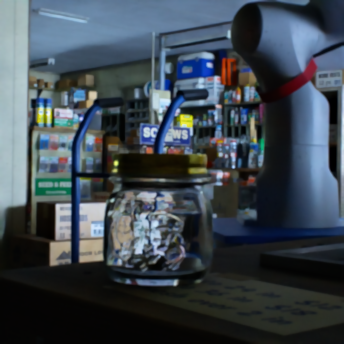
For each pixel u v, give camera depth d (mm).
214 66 10529
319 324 367
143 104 11278
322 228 1123
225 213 7811
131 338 392
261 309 404
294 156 1123
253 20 1088
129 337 393
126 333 395
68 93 10003
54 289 461
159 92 9434
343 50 1155
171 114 1651
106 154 6671
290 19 1100
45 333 459
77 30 9152
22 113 3202
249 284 490
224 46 10186
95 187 6576
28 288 475
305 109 1121
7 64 3144
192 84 10446
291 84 1111
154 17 8284
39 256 2918
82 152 6510
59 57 11459
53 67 12639
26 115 3217
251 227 1121
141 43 10043
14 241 3089
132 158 479
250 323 367
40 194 6193
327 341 332
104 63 12051
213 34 9283
